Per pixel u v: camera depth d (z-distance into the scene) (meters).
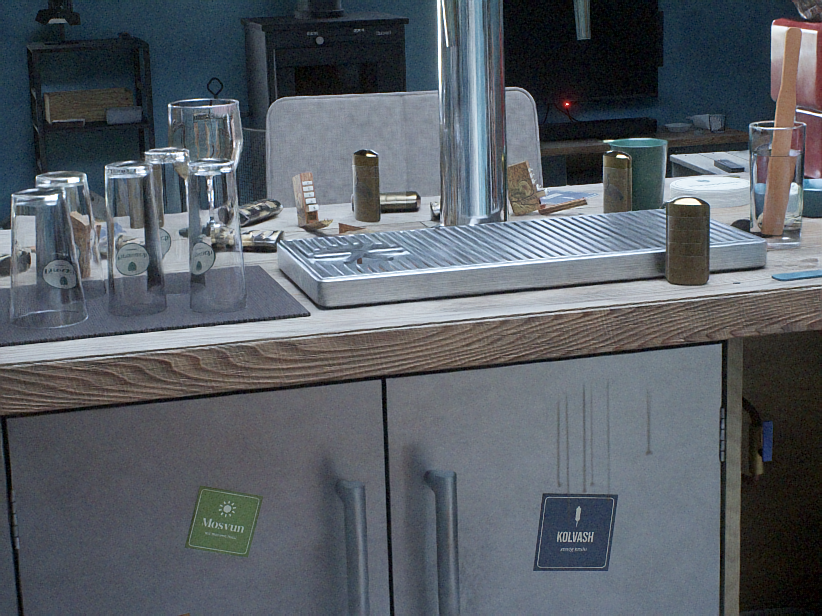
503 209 2.086
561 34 6.694
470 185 2.063
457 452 1.769
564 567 1.830
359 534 1.693
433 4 6.670
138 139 6.475
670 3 6.931
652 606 1.870
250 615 1.746
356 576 1.702
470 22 2.020
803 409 2.549
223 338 1.661
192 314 1.743
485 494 1.788
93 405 1.626
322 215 2.290
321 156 2.959
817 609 2.631
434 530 1.781
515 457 1.788
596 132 6.686
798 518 2.587
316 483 1.735
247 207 2.237
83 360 1.614
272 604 1.750
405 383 1.738
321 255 1.856
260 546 1.733
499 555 1.807
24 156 6.376
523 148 2.994
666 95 7.012
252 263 2.002
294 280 1.870
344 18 5.895
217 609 1.735
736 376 1.843
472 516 1.789
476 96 2.040
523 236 1.932
